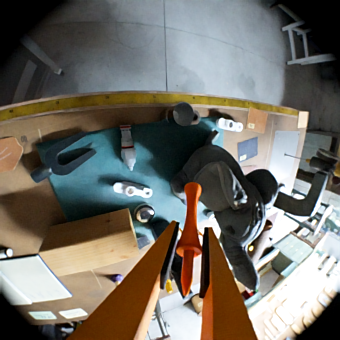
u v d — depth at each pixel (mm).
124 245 282
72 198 294
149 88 1026
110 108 266
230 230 234
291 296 2273
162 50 951
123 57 881
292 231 3413
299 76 1593
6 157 213
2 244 253
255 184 266
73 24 671
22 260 280
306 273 2671
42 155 243
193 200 87
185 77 1089
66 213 299
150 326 2136
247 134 420
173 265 262
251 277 198
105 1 674
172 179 348
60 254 235
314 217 1672
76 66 792
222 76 1197
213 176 246
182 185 328
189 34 964
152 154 331
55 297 357
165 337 1185
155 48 929
